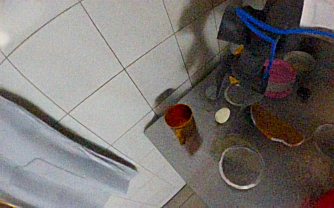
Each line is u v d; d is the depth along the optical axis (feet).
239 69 1.115
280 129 1.274
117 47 1.293
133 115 1.750
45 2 0.825
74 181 1.400
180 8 1.485
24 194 1.038
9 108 0.879
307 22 0.648
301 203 0.872
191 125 1.446
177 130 1.380
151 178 2.657
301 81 1.543
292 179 1.018
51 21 0.908
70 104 1.253
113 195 2.212
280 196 0.979
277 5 0.647
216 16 1.839
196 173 1.335
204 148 1.466
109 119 1.573
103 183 1.622
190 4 1.532
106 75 1.346
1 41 0.733
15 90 0.929
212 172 1.293
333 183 0.811
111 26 1.181
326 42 1.351
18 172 1.047
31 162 1.033
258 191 1.067
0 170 0.872
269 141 1.286
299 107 1.370
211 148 1.440
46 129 1.118
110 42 1.237
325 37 1.381
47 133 1.153
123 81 1.479
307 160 1.053
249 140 1.361
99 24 1.119
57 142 1.241
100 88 1.367
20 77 0.922
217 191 1.178
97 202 1.826
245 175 1.176
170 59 1.713
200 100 1.880
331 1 0.509
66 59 1.084
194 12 1.612
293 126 1.281
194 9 1.593
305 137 1.175
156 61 1.610
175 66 1.806
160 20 1.419
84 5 0.991
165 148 1.609
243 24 0.869
